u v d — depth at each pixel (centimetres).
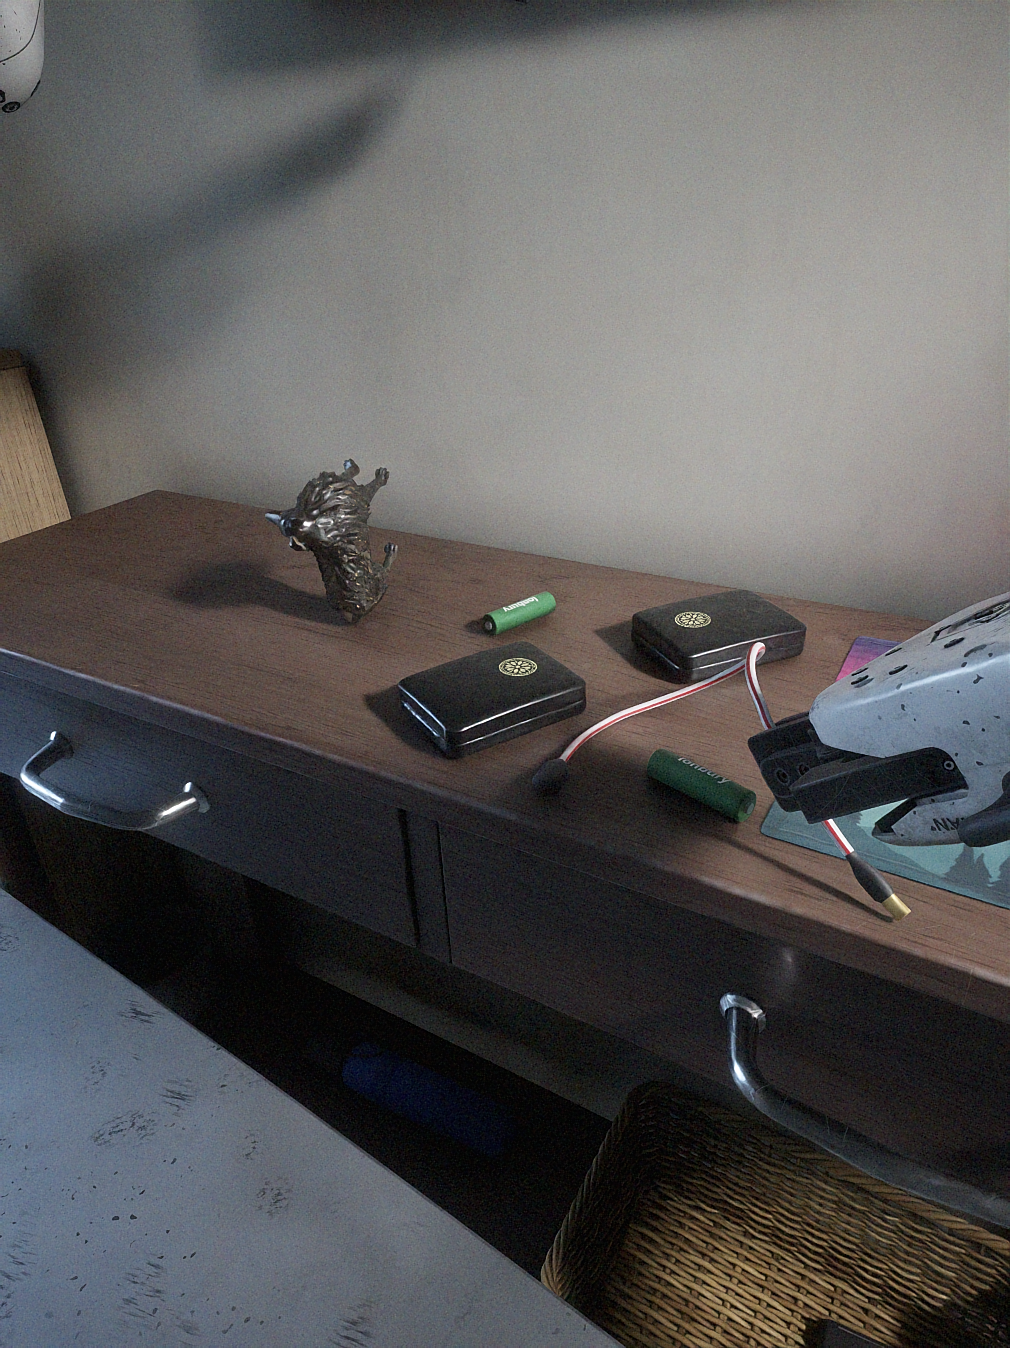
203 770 52.6
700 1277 77.7
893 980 32.8
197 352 78.0
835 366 52.5
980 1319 71.2
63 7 69.4
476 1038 102.8
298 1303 25.9
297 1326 25.4
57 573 67.6
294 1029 102.8
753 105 49.0
